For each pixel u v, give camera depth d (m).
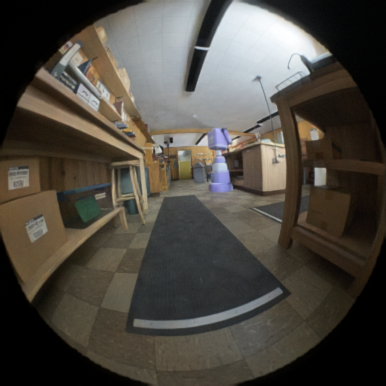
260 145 1.621
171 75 1.465
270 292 0.285
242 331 0.166
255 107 2.590
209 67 1.287
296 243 0.525
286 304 0.203
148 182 2.312
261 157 1.652
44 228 0.188
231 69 1.284
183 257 0.590
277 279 0.338
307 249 0.434
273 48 0.505
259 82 1.494
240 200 1.705
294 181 0.463
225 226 0.934
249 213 1.156
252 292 0.314
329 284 0.151
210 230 0.883
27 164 0.109
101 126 0.485
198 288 0.379
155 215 1.307
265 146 1.623
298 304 0.174
